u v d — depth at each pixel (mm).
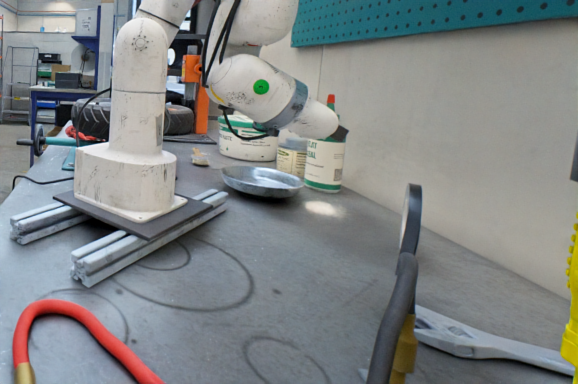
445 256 496
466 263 478
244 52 552
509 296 408
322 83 911
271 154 989
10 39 7488
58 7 9706
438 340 321
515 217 468
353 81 795
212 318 356
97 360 300
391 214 641
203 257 472
